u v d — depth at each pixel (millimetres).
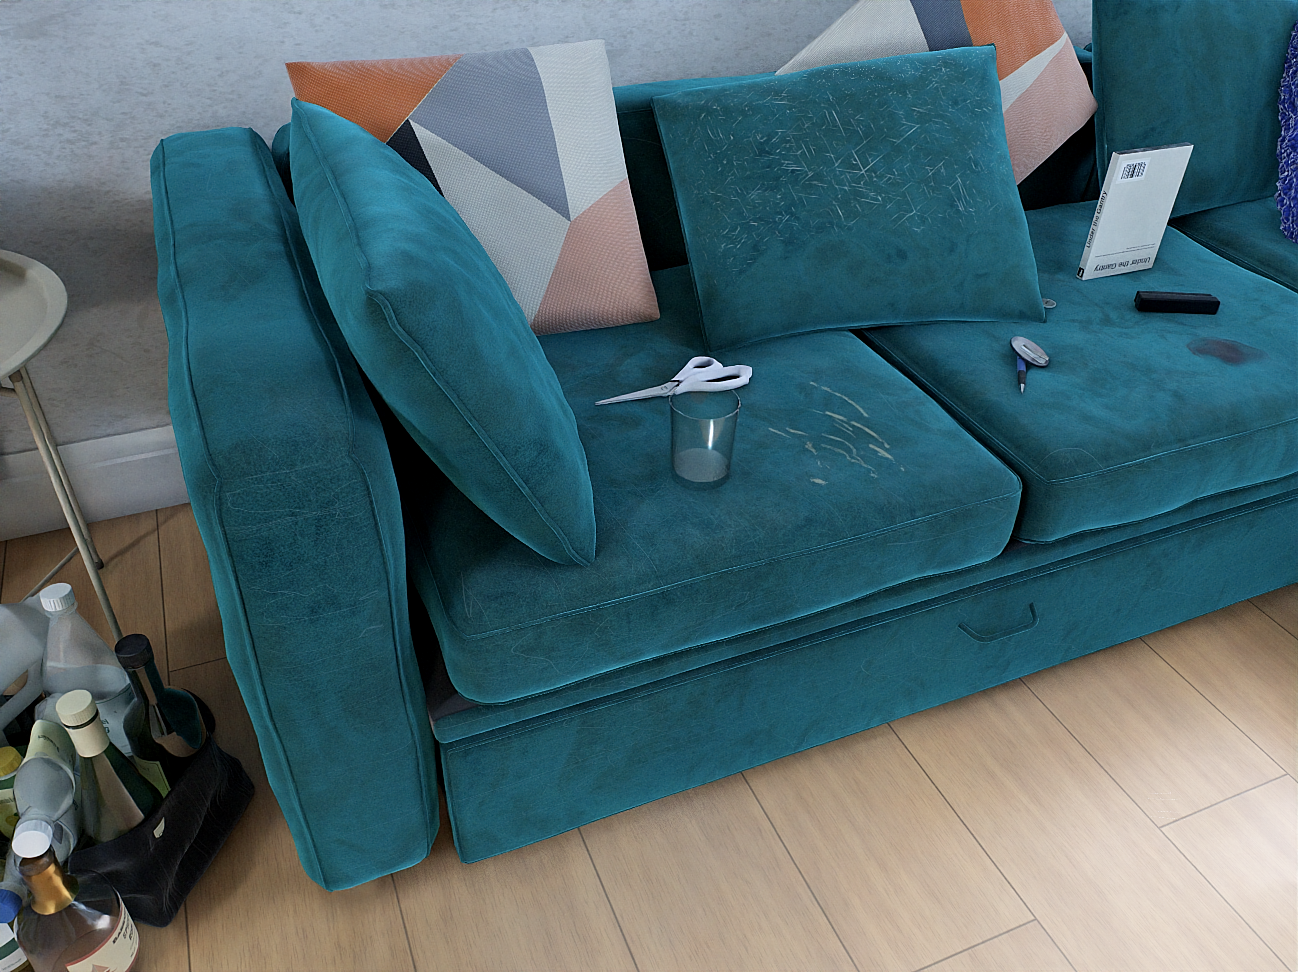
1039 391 1307
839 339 1392
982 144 1423
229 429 830
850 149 1388
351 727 977
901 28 1495
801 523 1087
